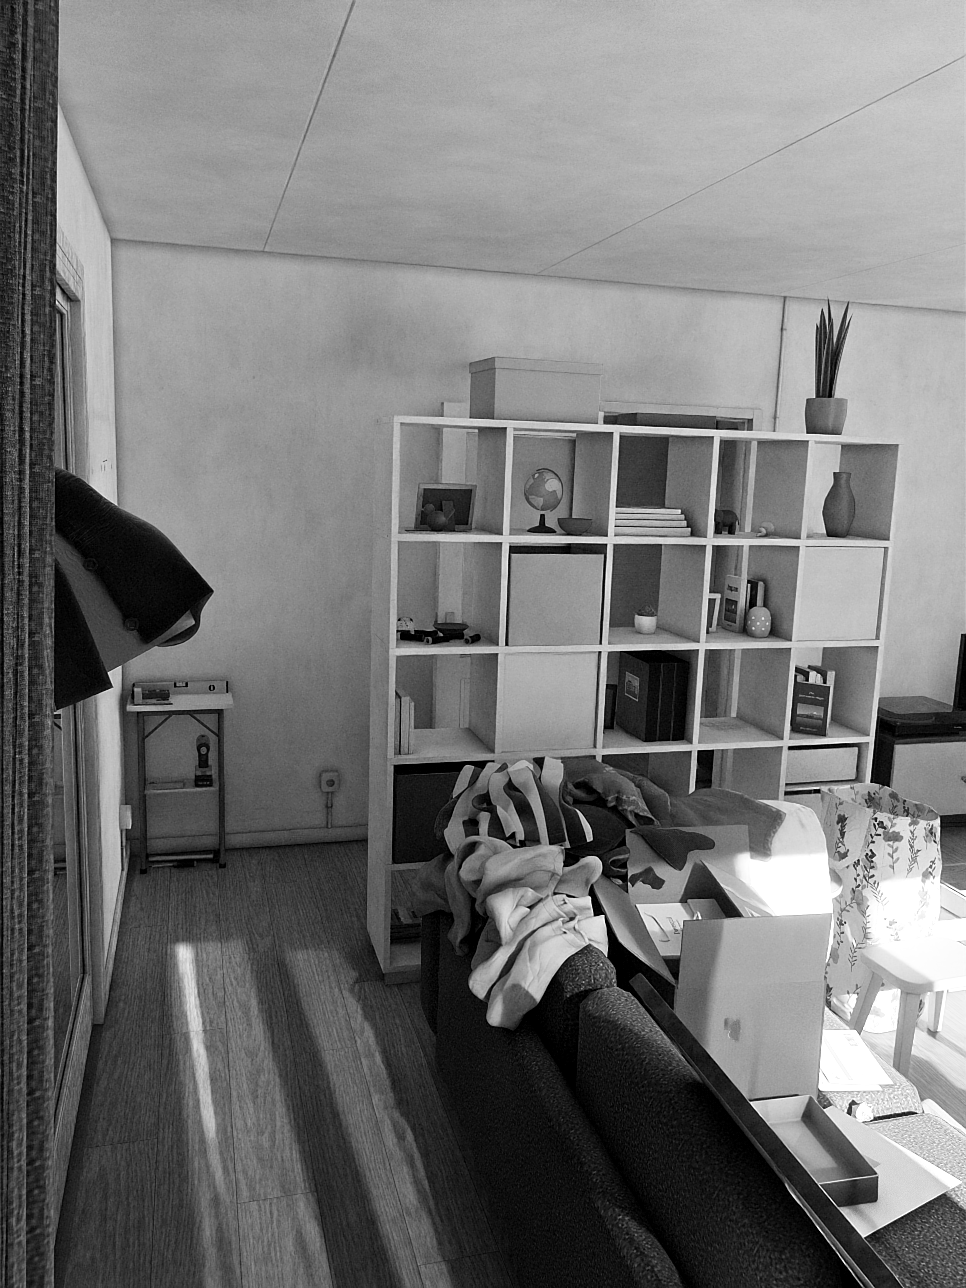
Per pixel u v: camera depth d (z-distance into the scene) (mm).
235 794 4676
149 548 1808
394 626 3317
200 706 4318
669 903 2564
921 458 5343
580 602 3475
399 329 4517
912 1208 1912
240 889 4270
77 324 2877
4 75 565
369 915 3779
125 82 2366
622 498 7247
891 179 2935
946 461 5387
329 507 4568
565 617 3469
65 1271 2263
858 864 3294
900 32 1956
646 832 2569
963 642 5307
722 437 3618
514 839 2599
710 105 2385
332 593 4637
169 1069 3014
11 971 704
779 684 3808
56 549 1759
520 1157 2071
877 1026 3328
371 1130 2772
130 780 4539
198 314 4286
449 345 4588
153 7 1958
